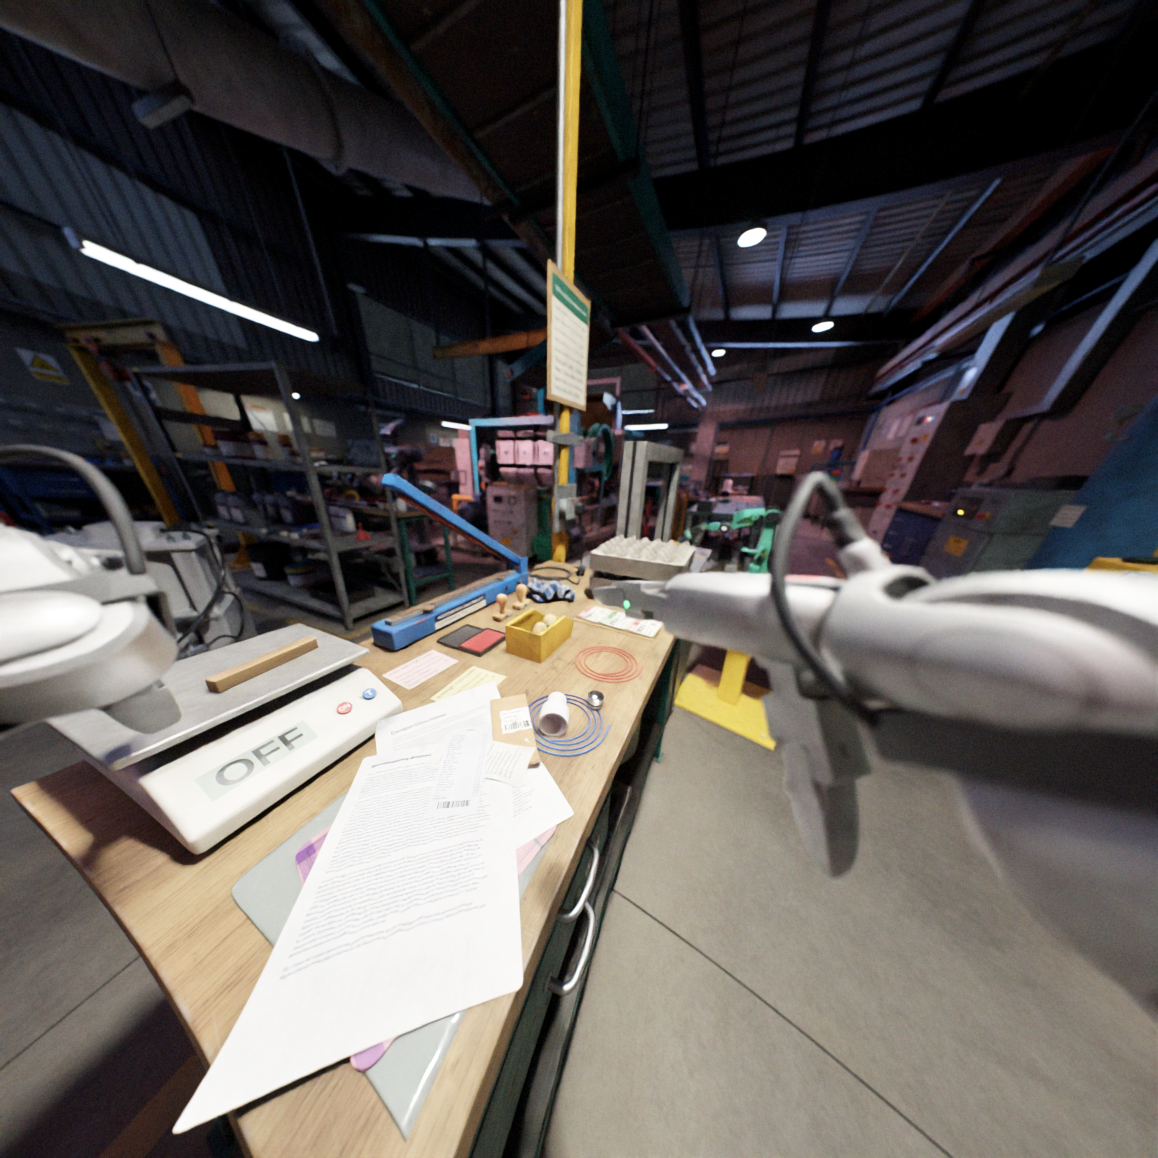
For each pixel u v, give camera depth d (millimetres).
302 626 693
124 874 413
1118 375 3173
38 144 5566
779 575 142
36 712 192
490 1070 295
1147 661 95
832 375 9605
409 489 776
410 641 833
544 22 1533
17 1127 882
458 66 1670
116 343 3915
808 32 3776
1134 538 2064
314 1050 293
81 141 5780
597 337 4030
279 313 7402
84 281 5800
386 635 797
